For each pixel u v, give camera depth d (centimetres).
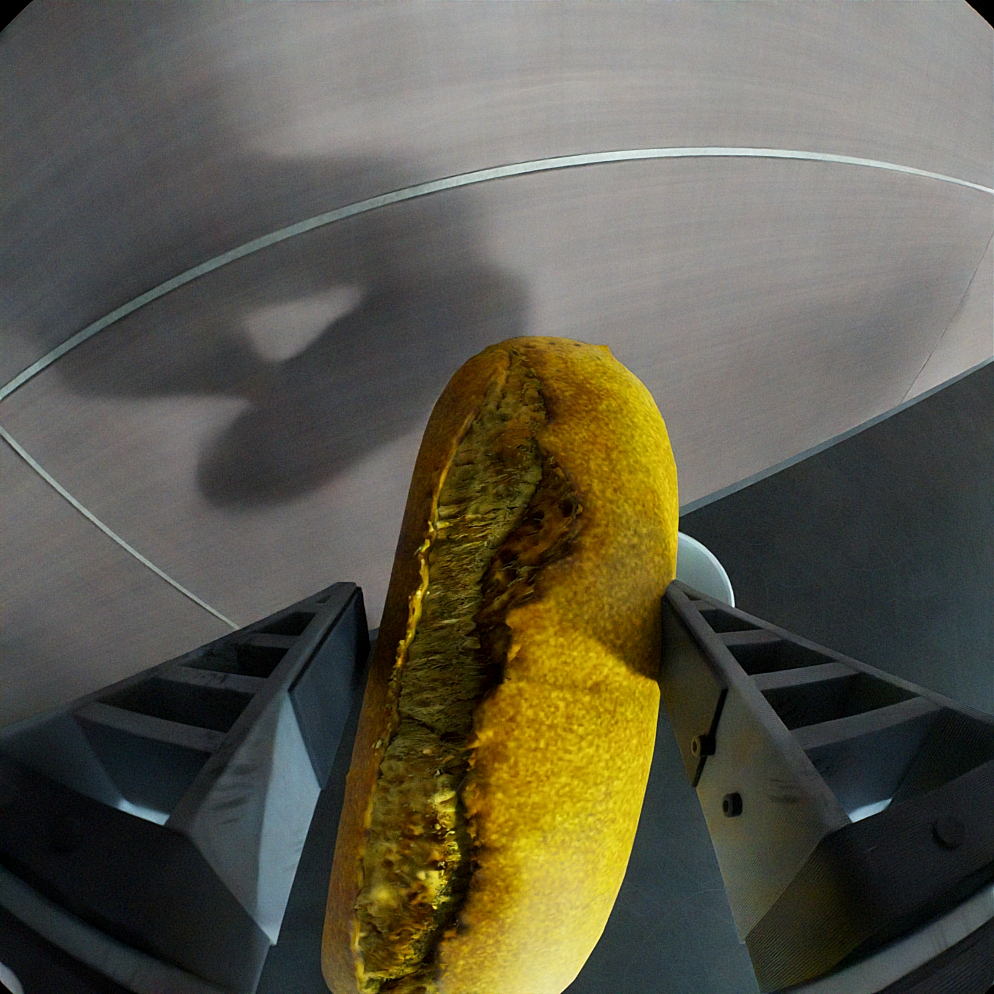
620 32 8.8
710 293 18.6
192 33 5.6
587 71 9.7
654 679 8.7
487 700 7.4
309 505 20.1
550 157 11.8
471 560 8.6
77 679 23.3
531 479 9.0
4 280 7.4
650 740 8.4
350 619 8.6
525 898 6.4
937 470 35.6
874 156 13.9
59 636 19.4
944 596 29.4
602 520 8.4
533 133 11.0
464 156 11.1
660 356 20.9
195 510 17.5
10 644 17.9
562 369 10.1
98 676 24.0
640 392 10.7
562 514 8.6
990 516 32.3
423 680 8.0
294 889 23.4
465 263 14.0
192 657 6.3
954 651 26.9
